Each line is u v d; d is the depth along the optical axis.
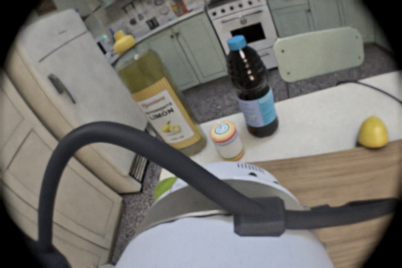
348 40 0.432
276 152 0.274
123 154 1.194
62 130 0.921
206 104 1.899
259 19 1.451
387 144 0.162
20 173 0.603
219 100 1.853
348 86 0.290
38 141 0.768
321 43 0.469
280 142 0.283
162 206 0.058
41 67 0.666
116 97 1.254
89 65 1.031
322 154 0.215
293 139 0.275
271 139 0.296
